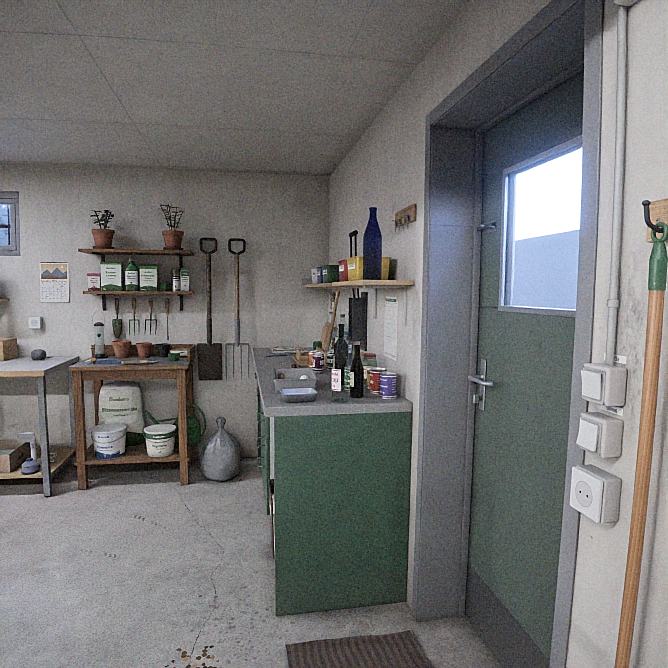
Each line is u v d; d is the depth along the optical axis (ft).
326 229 13.065
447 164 6.061
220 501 10.376
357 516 6.746
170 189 12.233
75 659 5.707
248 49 6.037
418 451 6.488
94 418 12.377
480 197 6.137
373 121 8.634
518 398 5.382
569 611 3.429
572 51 3.992
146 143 10.012
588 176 3.239
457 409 6.383
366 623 6.534
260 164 11.745
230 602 6.948
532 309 5.094
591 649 3.217
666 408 2.663
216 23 5.416
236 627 6.412
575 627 3.389
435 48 5.831
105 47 5.927
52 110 8.043
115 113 8.250
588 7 3.169
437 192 6.069
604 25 3.062
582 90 4.267
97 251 11.216
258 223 12.718
